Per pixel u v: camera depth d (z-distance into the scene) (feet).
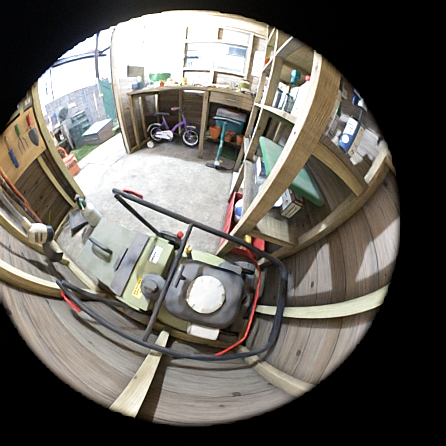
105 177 3.805
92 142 5.801
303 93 0.411
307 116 0.306
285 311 0.919
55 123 3.234
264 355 0.771
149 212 3.056
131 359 0.546
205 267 1.426
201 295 1.155
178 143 5.369
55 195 2.096
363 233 0.323
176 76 3.174
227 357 0.656
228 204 3.361
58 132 3.989
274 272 1.717
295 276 1.188
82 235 2.515
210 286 1.215
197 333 1.052
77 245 2.342
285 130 2.207
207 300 1.127
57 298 0.660
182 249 1.201
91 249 1.643
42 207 1.698
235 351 1.232
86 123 5.222
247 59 1.623
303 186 0.919
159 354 0.706
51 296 0.584
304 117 0.331
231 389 0.292
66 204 2.598
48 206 1.914
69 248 2.250
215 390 0.301
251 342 1.211
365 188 0.261
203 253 2.110
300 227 1.416
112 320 1.154
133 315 1.342
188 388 0.325
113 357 0.449
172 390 0.272
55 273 1.106
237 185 2.819
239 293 1.248
